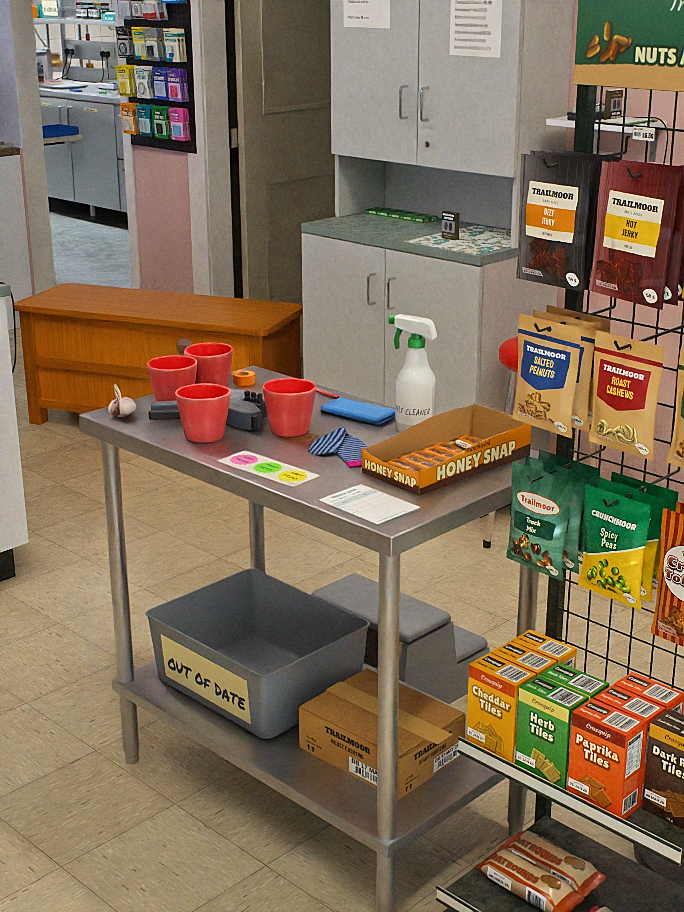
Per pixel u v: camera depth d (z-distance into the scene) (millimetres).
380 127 4356
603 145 4077
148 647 3555
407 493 2331
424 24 4115
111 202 9092
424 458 2435
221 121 5441
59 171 9447
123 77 5567
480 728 2319
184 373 2732
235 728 2779
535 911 2386
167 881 2650
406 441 2483
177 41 5274
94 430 2718
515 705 2244
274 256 5835
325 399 2834
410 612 3184
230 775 2993
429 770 2597
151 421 2704
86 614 3736
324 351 4610
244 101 5486
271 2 5467
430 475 2325
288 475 2413
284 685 2709
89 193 9252
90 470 4795
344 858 2714
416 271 4203
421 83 4184
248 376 2920
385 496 2308
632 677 2252
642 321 4140
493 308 4111
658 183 1886
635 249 1934
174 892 2618
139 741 3126
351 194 4648
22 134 6385
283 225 5831
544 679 2247
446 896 2413
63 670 3442
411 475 2322
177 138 5451
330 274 4489
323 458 2498
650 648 3534
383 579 2235
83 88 9415
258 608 3132
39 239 6600
